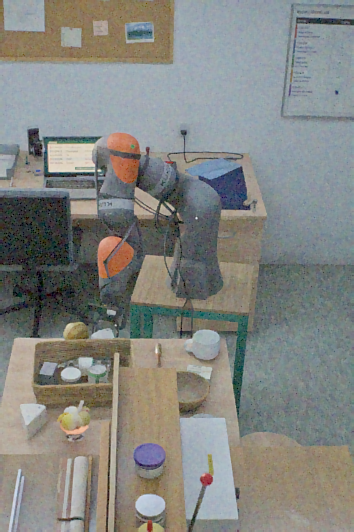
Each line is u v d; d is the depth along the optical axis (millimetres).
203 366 2925
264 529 2172
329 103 4493
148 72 4390
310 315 4614
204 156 4604
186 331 4448
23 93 4429
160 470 1907
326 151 4680
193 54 4343
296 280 4931
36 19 4196
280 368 4192
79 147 4218
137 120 4540
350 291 4843
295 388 4058
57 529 2126
